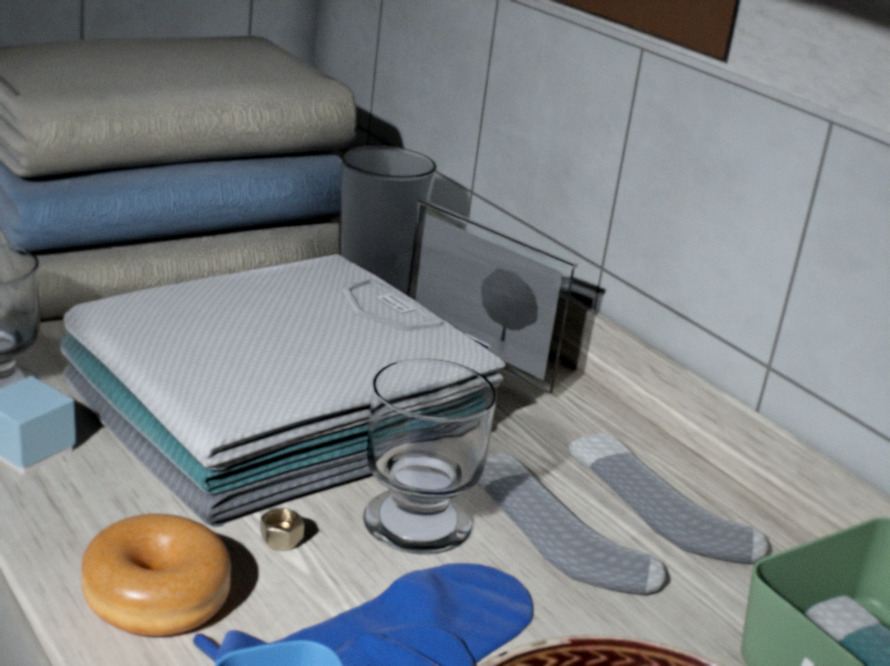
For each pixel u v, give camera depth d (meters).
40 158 0.980
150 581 0.705
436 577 0.800
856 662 0.668
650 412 1.037
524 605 0.789
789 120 0.872
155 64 1.121
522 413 1.025
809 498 0.905
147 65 1.115
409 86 1.271
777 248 0.903
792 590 0.780
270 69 1.157
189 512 0.840
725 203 0.938
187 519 0.767
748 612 0.746
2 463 0.863
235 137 1.075
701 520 0.884
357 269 1.075
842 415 0.878
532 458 0.961
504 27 1.124
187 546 0.745
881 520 0.808
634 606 0.805
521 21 1.103
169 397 0.837
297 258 1.161
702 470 0.975
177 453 0.830
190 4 1.307
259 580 0.783
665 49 0.960
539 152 1.114
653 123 0.987
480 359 0.947
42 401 0.864
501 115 1.151
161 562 0.754
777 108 0.879
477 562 0.829
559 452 0.974
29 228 1.001
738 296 0.943
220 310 0.967
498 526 0.871
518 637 0.763
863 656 0.716
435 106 1.238
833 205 0.853
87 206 1.021
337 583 0.790
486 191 1.191
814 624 0.694
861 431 0.866
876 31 0.800
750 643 0.747
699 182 0.957
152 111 1.030
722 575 0.848
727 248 0.944
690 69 0.943
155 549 0.751
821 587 0.799
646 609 0.803
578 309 1.093
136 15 1.276
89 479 0.860
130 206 1.040
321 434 0.859
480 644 0.749
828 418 0.889
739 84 0.904
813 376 0.895
